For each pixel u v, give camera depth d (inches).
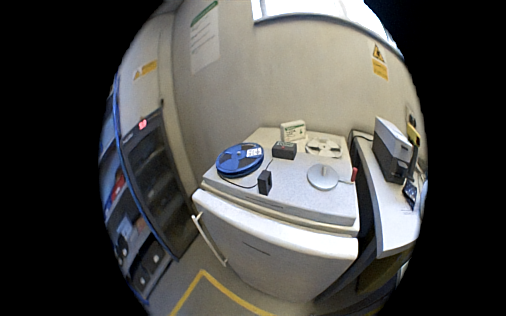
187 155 59.55
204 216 16.19
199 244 44.65
